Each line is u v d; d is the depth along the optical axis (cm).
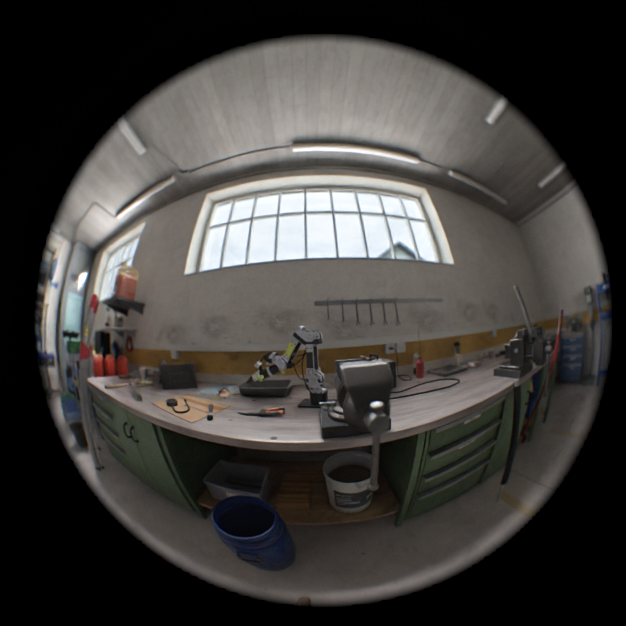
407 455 68.8
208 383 130.7
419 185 177.5
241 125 91.2
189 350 136.5
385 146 134.2
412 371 146.1
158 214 159.9
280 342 145.2
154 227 156.8
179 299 146.0
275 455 131.3
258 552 18.5
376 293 153.6
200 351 140.9
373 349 147.4
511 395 57.9
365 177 173.9
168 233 155.6
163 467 45.6
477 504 35.1
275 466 111.0
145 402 59.1
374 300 152.2
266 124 98.7
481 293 160.2
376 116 91.5
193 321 144.0
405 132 106.1
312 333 92.0
